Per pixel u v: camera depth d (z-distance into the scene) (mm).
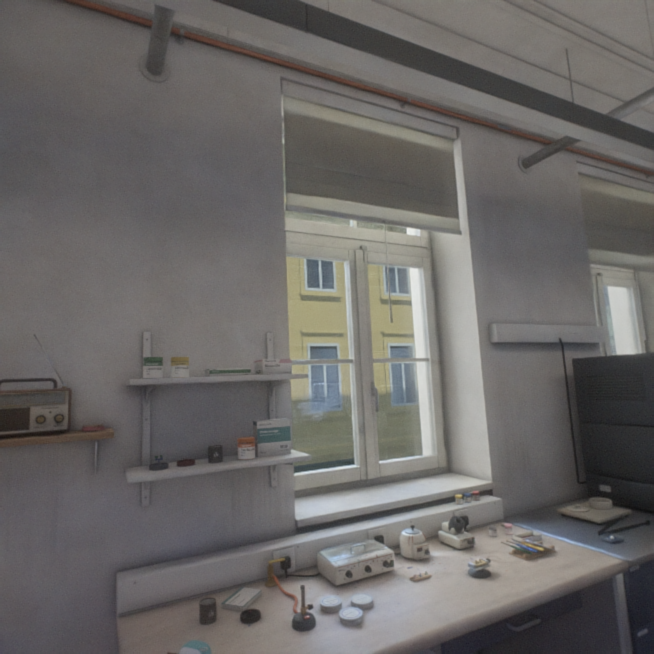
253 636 1276
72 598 1467
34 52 1647
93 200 1666
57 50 1684
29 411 1364
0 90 1581
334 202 2190
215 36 1931
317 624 1324
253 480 1785
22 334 1508
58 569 1461
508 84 1561
